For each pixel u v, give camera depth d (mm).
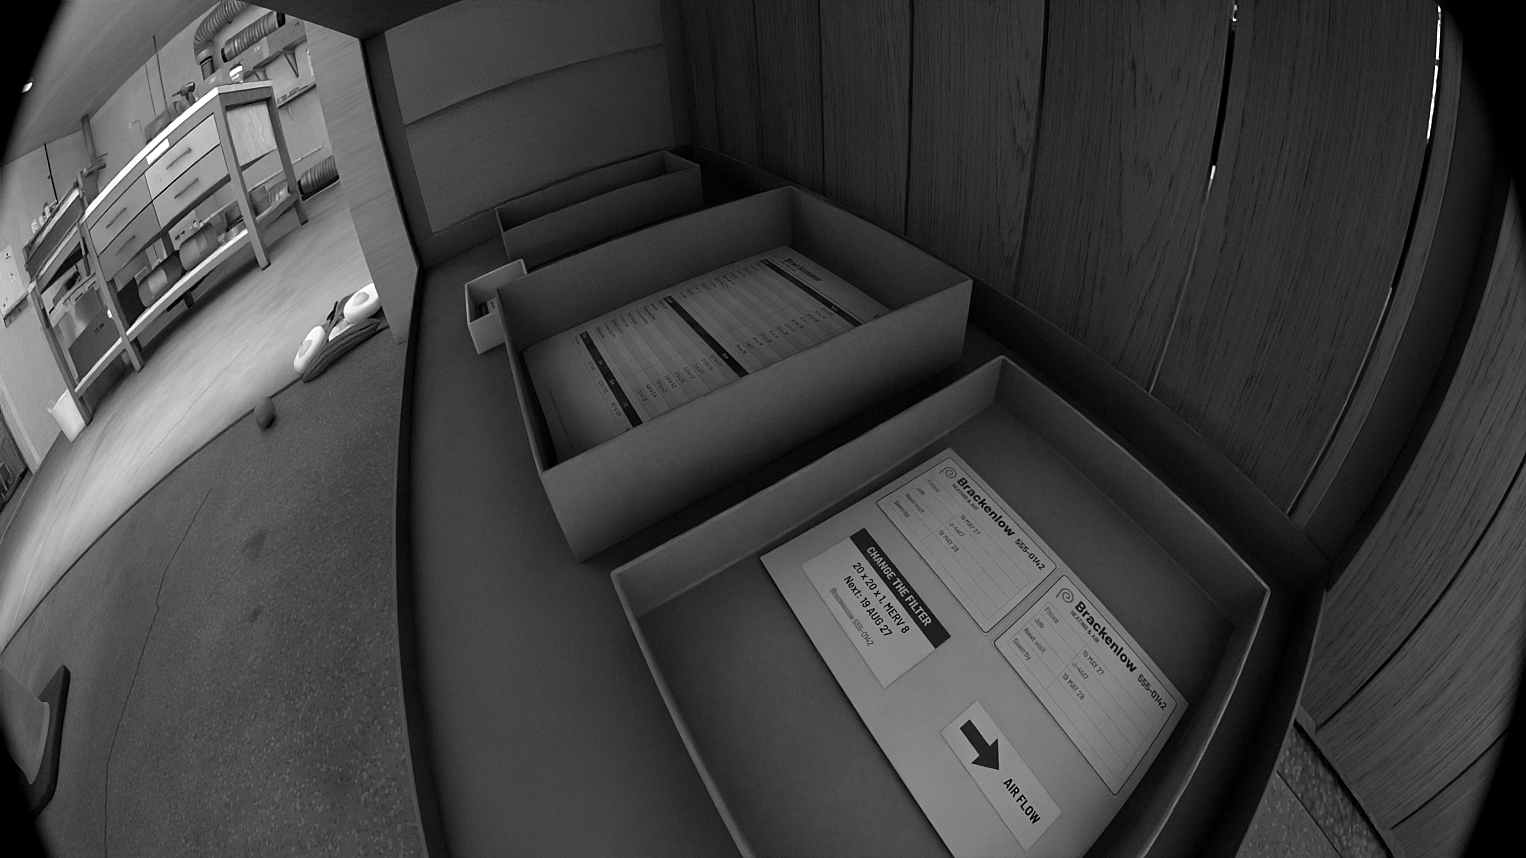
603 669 226
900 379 339
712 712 207
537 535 285
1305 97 127
